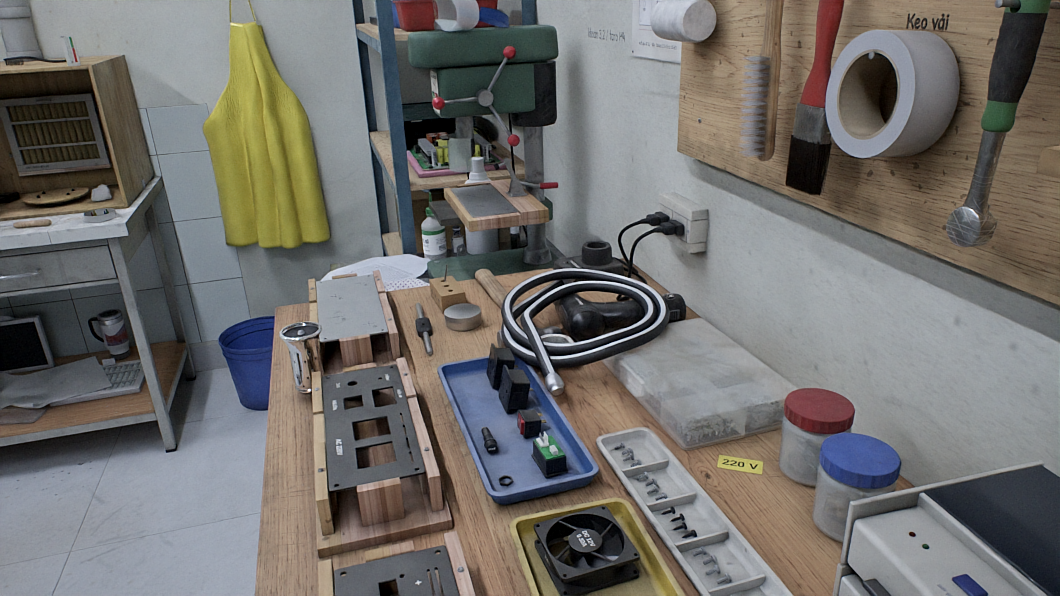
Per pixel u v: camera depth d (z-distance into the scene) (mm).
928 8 665
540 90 1601
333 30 2612
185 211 2694
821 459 723
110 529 2067
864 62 696
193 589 1844
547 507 793
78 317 2725
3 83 2290
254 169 2637
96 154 2410
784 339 1013
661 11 1021
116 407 2360
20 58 2135
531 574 673
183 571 1904
